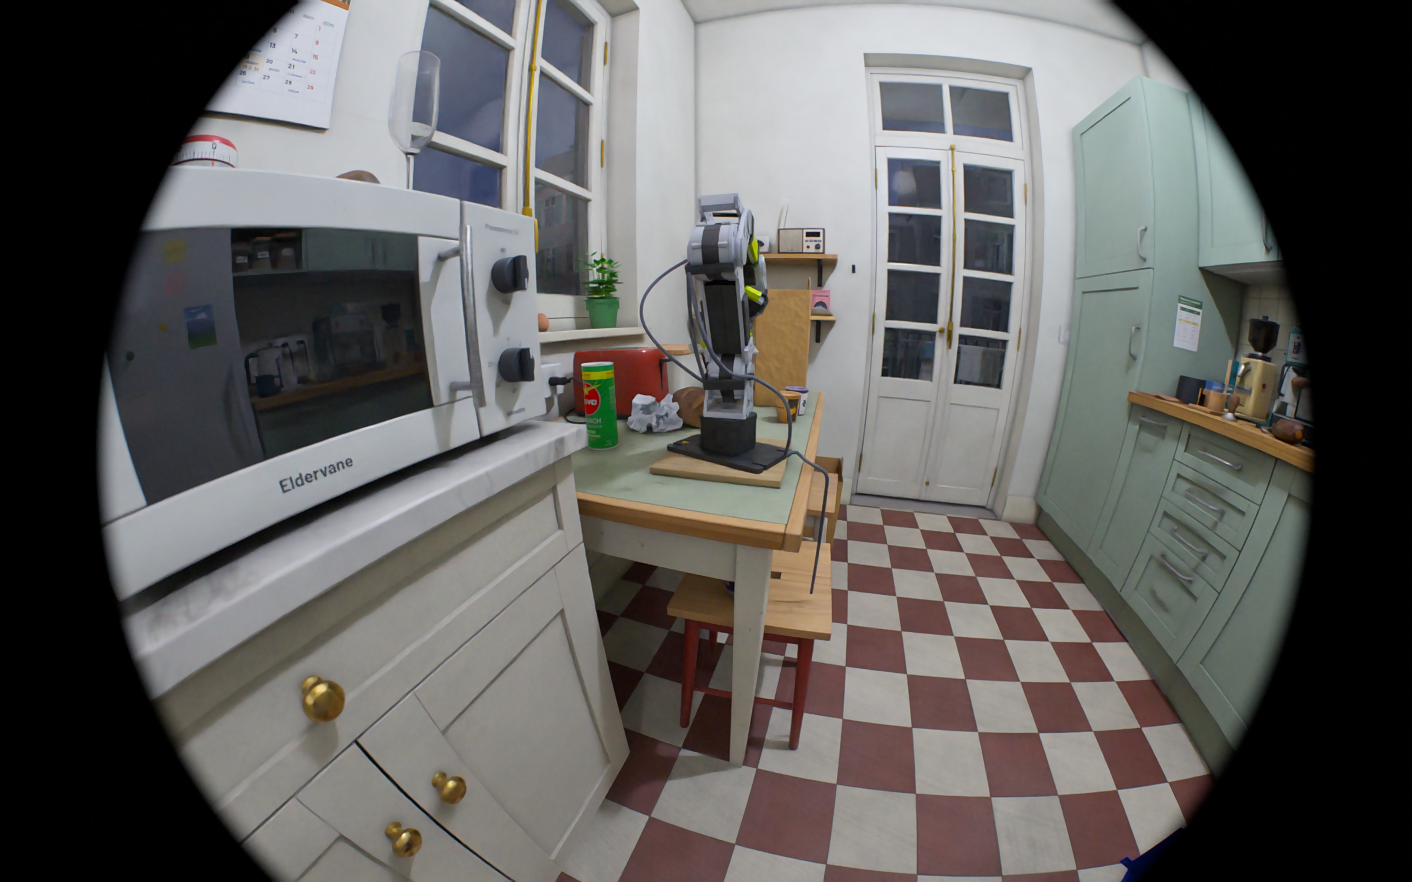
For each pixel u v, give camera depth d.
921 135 1.505
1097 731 0.635
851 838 0.572
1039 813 0.500
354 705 0.203
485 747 0.346
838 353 1.928
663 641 1.201
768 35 1.420
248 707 0.127
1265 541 0.386
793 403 0.957
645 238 1.447
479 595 0.349
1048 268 1.403
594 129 1.182
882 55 1.310
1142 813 0.372
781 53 1.446
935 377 1.911
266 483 0.168
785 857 0.550
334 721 0.184
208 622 0.102
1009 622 1.135
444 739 0.286
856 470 2.230
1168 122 0.569
